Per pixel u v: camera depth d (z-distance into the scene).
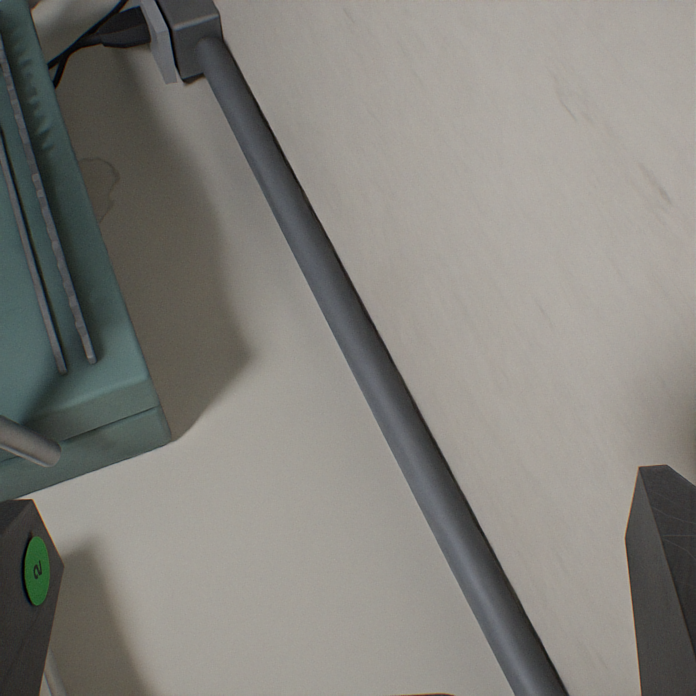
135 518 0.596
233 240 0.710
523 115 0.322
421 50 0.385
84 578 0.574
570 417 0.374
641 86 0.251
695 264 0.257
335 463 0.620
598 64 0.267
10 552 0.121
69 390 0.531
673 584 0.112
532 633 0.511
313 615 0.567
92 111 0.775
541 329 0.372
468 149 0.377
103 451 0.588
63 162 0.617
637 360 0.307
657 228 0.269
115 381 0.535
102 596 0.569
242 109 0.698
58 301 0.561
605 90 0.269
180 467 0.615
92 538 0.588
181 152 0.753
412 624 0.566
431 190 0.433
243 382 0.649
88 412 0.541
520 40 0.305
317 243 0.637
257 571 0.581
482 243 0.398
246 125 0.690
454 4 0.341
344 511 0.603
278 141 0.693
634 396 0.317
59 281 0.569
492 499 0.508
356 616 0.568
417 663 0.553
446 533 0.537
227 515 0.599
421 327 0.521
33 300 0.561
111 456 0.598
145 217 0.719
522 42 0.304
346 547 0.590
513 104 0.326
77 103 0.780
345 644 0.558
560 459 0.398
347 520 0.600
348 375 0.653
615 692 0.428
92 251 0.580
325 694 0.543
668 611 0.115
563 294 0.342
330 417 0.637
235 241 0.709
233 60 0.745
